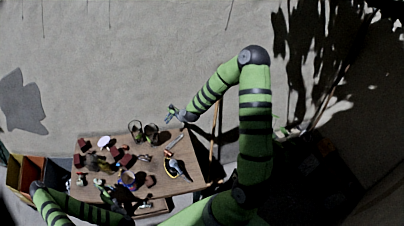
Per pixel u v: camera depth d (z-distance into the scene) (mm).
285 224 1295
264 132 408
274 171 1862
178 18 649
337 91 1711
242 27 819
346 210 1206
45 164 525
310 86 1520
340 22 1114
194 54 805
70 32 405
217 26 758
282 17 875
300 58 1182
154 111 912
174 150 916
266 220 1319
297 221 1331
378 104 1233
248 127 417
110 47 568
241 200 389
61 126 599
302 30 1005
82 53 498
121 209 413
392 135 1065
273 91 1294
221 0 676
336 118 1740
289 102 1522
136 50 646
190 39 742
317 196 1625
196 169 856
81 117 665
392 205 486
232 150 1645
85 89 601
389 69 1084
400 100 991
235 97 1145
